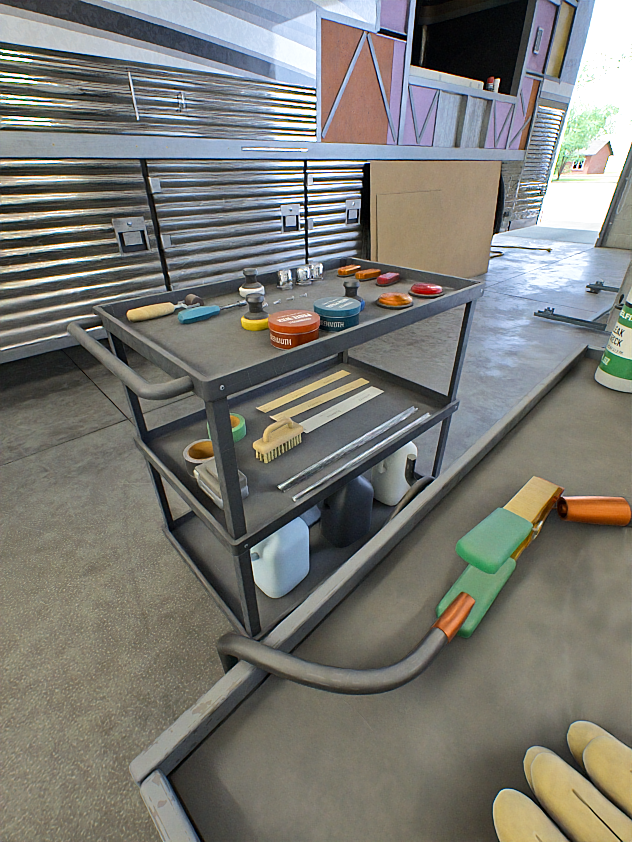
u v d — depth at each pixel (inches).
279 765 8.54
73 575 51.68
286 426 42.84
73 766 35.10
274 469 39.90
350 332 29.39
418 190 143.58
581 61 188.97
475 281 41.59
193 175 92.26
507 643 10.67
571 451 17.77
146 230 90.03
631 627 11.00
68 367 106.54
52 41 68.24
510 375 99.58
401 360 108.03
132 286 92.69
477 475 16.47
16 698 39.68
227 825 7.77
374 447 42.37
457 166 154.49
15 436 79.01
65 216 79.01
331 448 42.78
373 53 111.47
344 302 33.50
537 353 111.04
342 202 125.35
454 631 10.40
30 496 64.35
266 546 39.55
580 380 23.60
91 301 88.27
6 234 74.23
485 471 16.68
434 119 138.42
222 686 9.19
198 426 46.73
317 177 115.09
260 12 88.14
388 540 12.83
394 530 13.09
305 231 121.28
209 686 40.41
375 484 54.51
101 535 57.31
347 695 9.66
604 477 16.27
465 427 79.97
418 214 146.92
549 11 159.30
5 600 48.77
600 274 190.05
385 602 11.71
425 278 45.79
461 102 147.19
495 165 171.99
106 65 74.44
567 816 6.91
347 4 100.80
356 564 11.97
